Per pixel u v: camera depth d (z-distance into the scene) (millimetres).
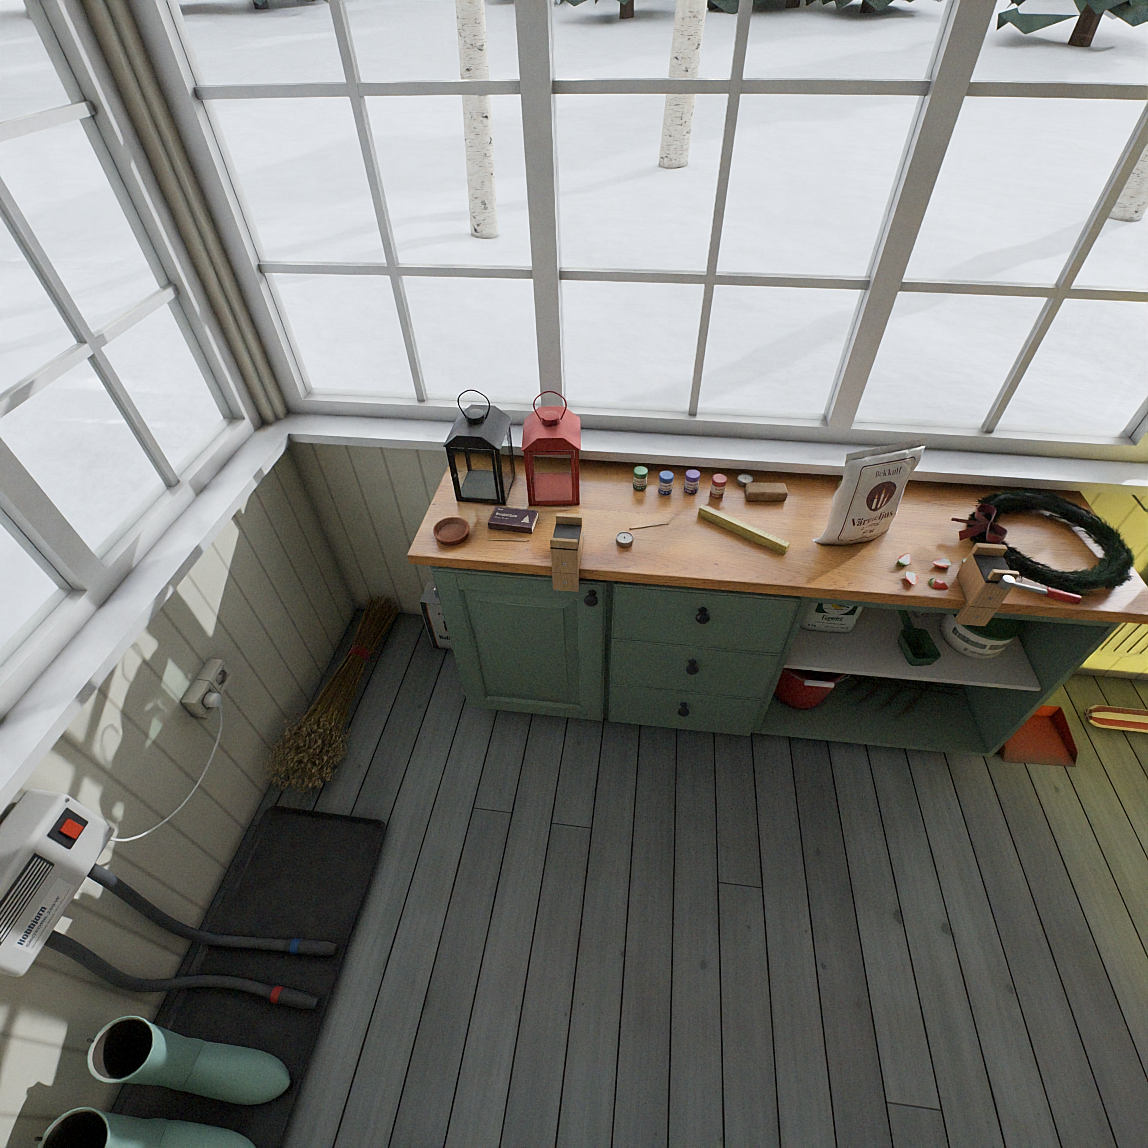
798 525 1475
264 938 1560
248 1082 1319
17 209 1054
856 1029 1421
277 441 1687
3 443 1047
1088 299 1312
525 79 1154
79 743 1205
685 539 1448
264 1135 1307
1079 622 1353
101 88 1166
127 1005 1372
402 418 1754
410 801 1836
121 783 1316
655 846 1728
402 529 2031
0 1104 1084
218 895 1658
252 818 1805
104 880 1200
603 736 1974
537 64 1136
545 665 1717
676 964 1524
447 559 1424
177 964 1528
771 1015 1447
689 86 1147
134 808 1357
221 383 1611
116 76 1187
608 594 1497
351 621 2337
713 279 1391
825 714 1879
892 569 1365
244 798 1759
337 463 1862
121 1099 1354
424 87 1202
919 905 1604
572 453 1427
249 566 1701
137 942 1391
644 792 1840
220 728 1543
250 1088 1315
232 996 1489
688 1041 1414
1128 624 1811
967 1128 1291
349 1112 1336
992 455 1571
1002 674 1594
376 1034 1435
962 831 1735
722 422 1626
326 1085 1369
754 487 1533
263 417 1749
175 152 1294
